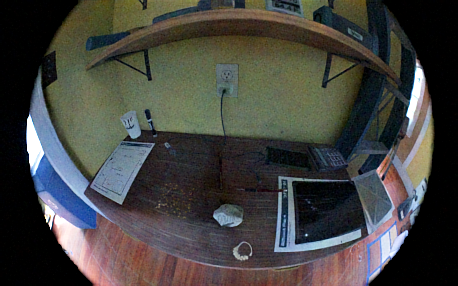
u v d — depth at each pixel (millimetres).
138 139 483
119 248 461
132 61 366
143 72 397
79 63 169
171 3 234
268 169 374
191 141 479
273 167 380
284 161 381
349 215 196
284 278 421
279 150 422
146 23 273
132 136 478
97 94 313
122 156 391
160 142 471
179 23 138
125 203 247
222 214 232
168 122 532
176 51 349
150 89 442
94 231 453
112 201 238
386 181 800
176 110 491
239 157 416
